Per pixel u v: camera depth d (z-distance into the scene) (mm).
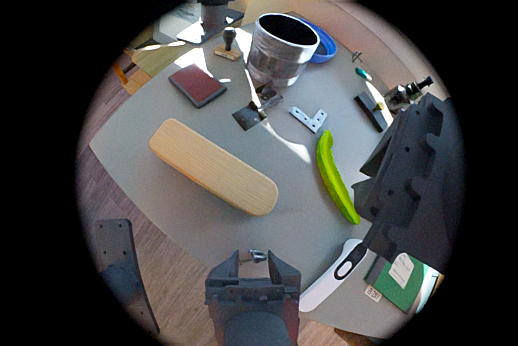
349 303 252
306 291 223
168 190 205
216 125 240
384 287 272
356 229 280
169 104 223
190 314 752
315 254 249
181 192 210
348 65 372
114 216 726
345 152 301
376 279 267
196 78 231
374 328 260
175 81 221
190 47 338
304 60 222
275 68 232
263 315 104
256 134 256
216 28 263
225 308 106
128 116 199
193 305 773
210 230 213
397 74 398
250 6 457
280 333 88
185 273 805
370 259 281
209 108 241
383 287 271
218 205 222
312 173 272
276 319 104
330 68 343
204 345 716
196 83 229
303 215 255
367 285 270
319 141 286
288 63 220
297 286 137
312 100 302
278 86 280
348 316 247
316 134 288
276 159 258
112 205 732
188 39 240
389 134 75
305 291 224
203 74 235
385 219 51
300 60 219
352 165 301
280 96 274
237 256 189
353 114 331
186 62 242
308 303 216
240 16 290
